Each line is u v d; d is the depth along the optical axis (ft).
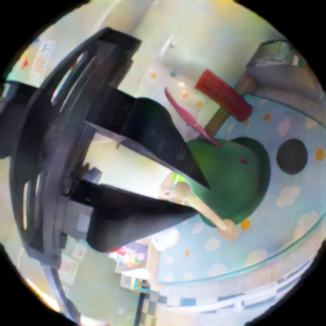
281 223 0.398
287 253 0.322
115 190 0.281
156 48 1.121
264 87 0.989
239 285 0.447
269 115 0.734
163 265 1.106
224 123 1.397
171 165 0.216
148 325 2.875
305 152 0.341
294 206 0.367
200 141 0.887
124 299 4.528
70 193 0.167
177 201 1.584
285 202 0.427
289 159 0.431
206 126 1.533
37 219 0.175
